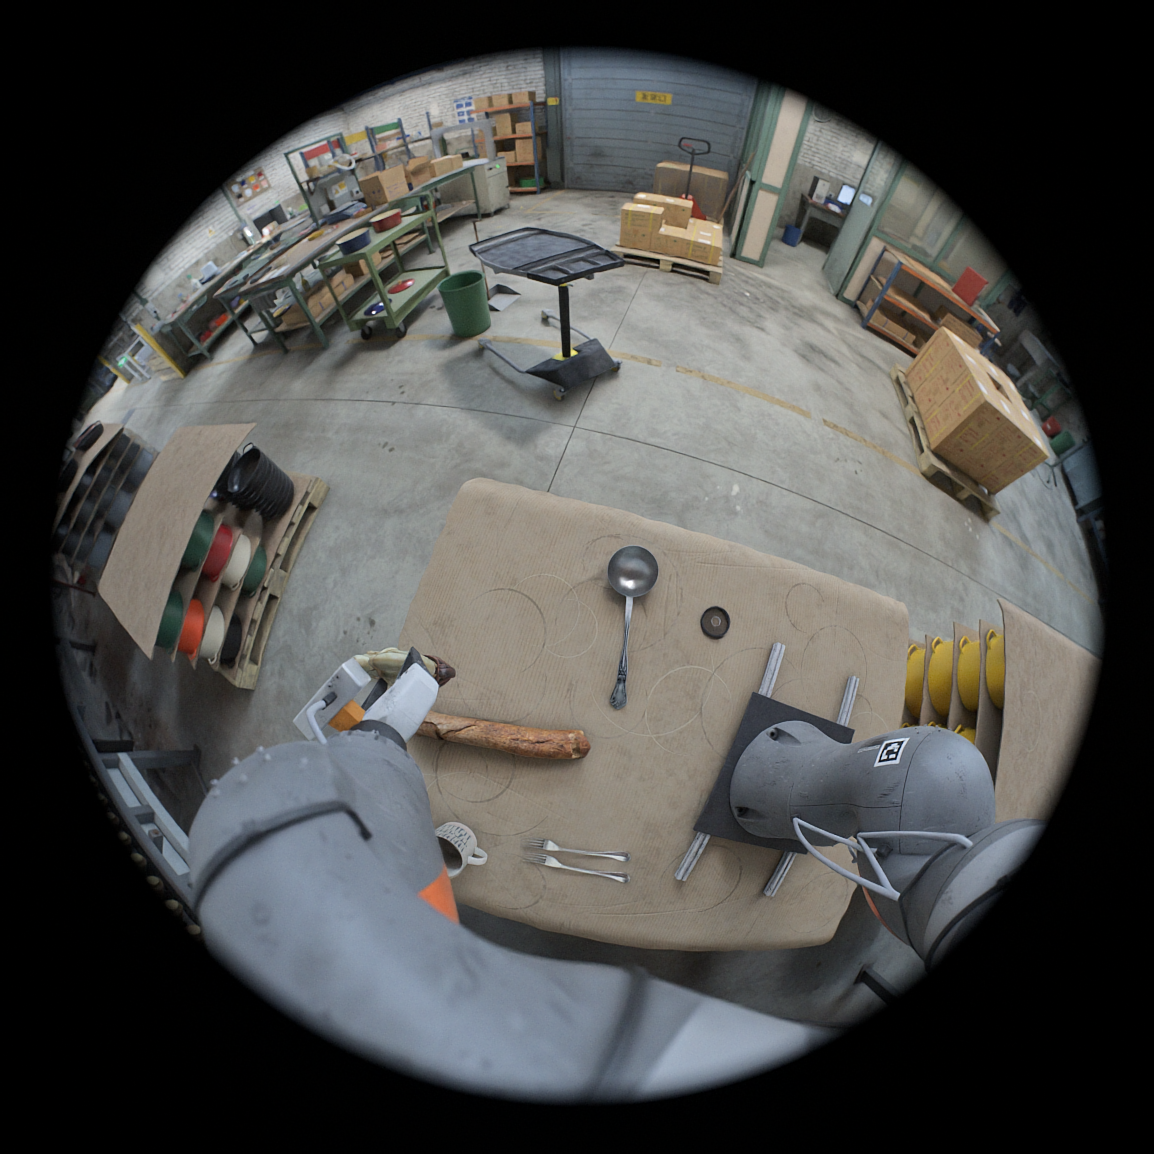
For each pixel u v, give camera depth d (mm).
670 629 688
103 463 866
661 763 608
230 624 1232
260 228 2352
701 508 1629
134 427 2392
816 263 2878
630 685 656
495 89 2009
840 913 448
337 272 2521
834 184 2269
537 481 1679
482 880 528
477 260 2576
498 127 2452
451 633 689
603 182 3476
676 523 1605
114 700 1219
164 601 799
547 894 520
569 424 1789
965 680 657
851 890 468
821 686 640
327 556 1580
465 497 789
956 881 87
